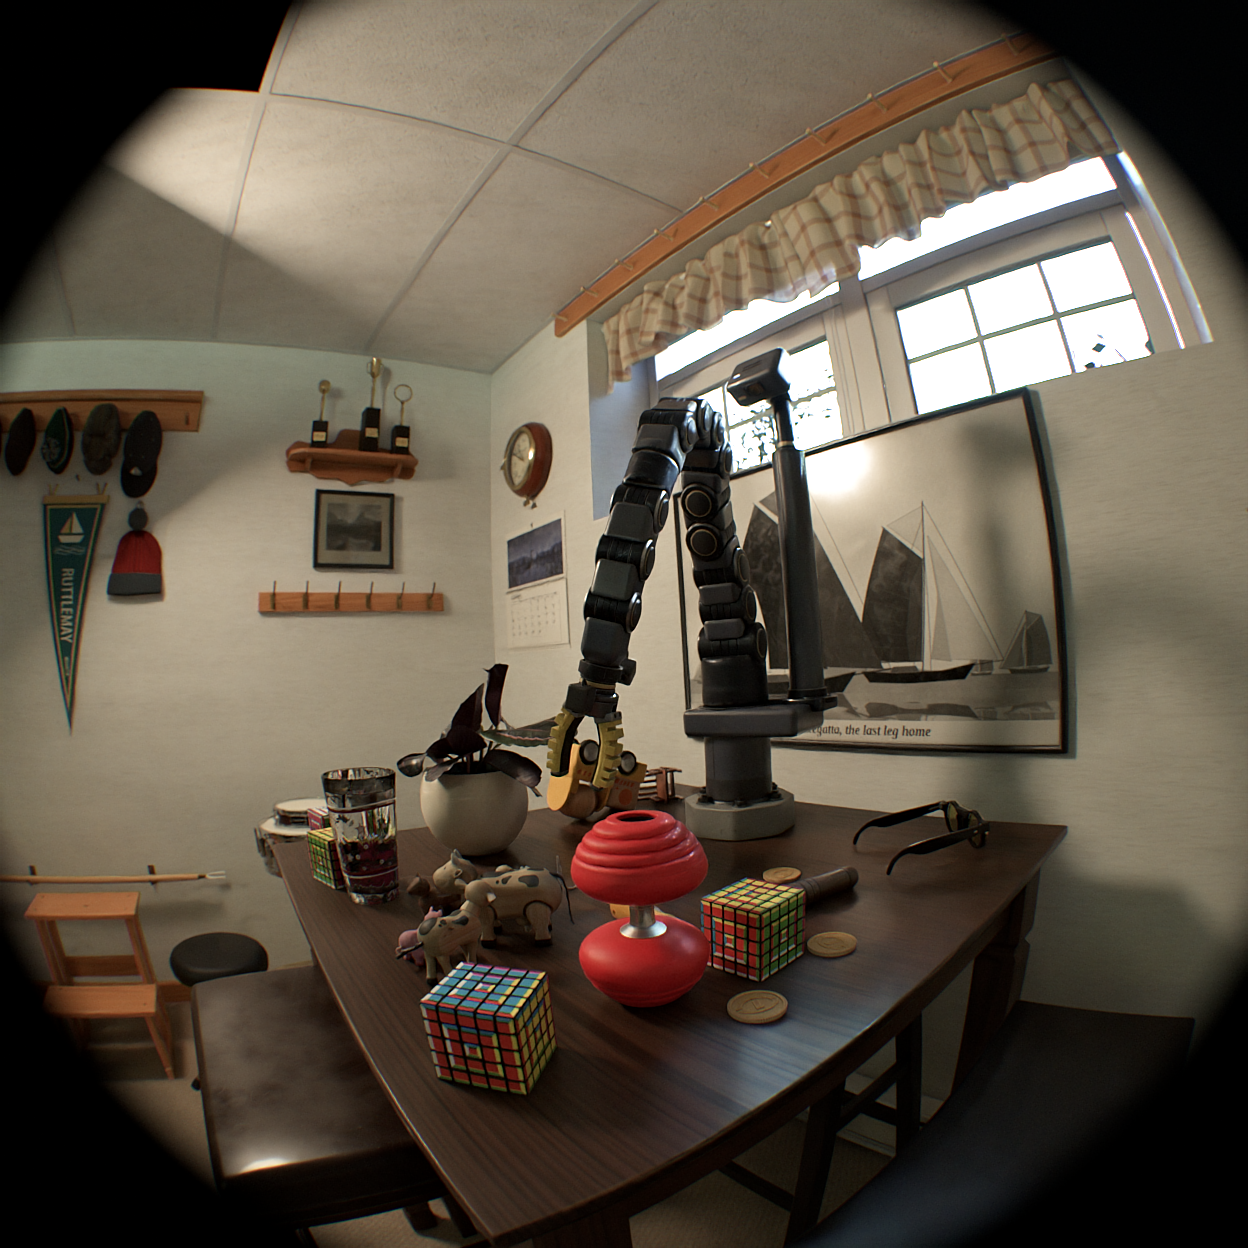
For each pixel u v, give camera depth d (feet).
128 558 5.025
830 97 3.217
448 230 4.765
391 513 7.033
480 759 2.841
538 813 3.559
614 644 2.119
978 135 2.743
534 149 3.838
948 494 3.203
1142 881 2.212
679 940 1.377
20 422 3.801
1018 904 2.088
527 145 3.780
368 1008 1.284
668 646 5.200
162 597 5.330
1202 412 1.963
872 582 3.639
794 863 2.388
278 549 6.215
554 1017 1.315
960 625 3.172
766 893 1.589
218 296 4.828
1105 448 2.449
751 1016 1.254
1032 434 2.737
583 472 6.189
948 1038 2.999
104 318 4.366
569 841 2.950
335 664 6.553
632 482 2.215
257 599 6.034
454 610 7.515
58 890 4.062
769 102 3.348
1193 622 2.104
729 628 2.986
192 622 5.541
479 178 4.099
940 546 3.262
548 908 1.764
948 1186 0.928
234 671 5.811
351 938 1.712
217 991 1.960
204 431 5.658
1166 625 2.229
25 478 4.190
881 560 3.583
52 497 4.404
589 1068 1.090
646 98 3.345
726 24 2.584
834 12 2.357
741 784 2.902
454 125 3.418
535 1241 0.692
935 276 3.878
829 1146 2.034
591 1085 1.025
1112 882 2.356
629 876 1.301
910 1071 2.470
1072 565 2.656
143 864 4.837
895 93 2.989
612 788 3.436
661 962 1.302
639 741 5.513
